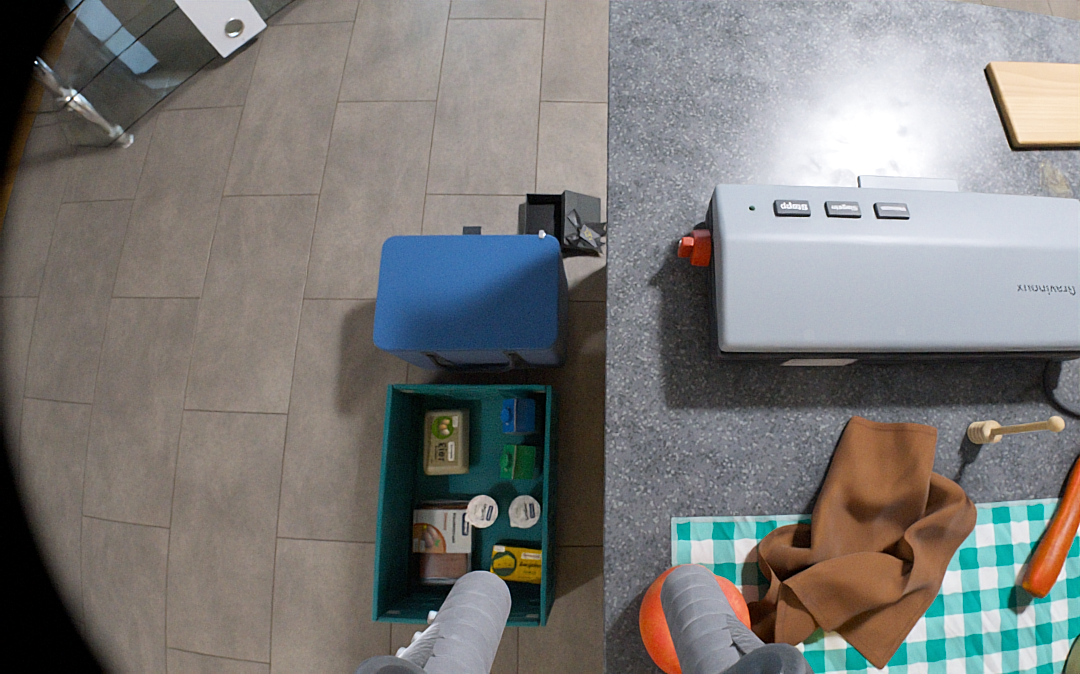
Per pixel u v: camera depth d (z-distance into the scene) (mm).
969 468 497
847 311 457
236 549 1255
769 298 455
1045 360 508
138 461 1289
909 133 586
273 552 1260
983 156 585
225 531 1263
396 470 1200
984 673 449
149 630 1183
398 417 1216
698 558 466
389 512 1148
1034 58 627
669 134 570
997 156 586
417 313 1138
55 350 1344
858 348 456
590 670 1235
